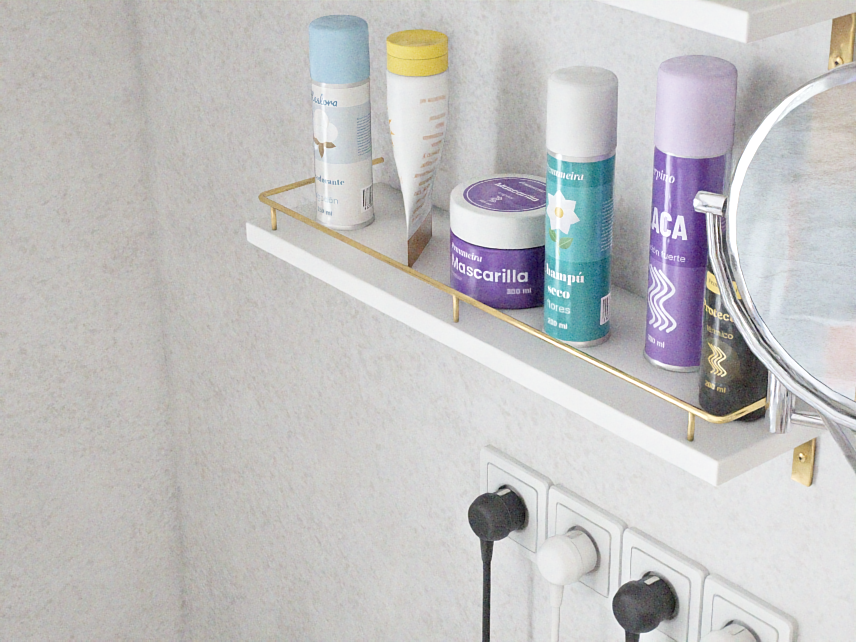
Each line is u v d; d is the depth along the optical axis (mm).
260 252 1690
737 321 894
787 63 1112
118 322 1858
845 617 1213
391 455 1611
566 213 1165
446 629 1623
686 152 1104
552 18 1271
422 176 1301
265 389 1759
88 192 1781
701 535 1306
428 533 1600
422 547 1615
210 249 1765
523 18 1296
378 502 1652
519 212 1236
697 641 1333
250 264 1711
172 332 1882
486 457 1480
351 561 1724
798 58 1104
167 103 1748
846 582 1203
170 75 1727
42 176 1740
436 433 1543
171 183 1789
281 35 1553
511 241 1237
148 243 1849
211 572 1977
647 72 1212
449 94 1391
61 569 1918
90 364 1853
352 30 1333
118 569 1970
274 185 1635
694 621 1328
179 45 1697
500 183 1287
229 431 1845
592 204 1160
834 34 1070
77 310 1820
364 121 1369
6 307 1763
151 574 2004
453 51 1371
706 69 1095
